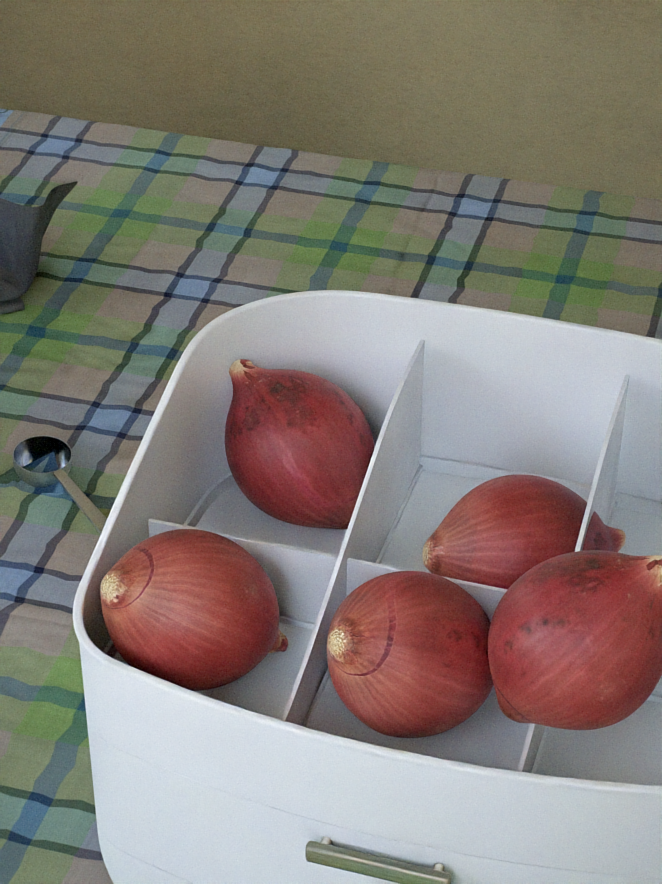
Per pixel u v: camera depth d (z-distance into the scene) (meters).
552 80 3.019
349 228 1.521
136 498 0.900
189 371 0.934
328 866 0.830
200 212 1.537
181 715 0.829
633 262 1.486
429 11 3.002
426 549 0.893
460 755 0.856
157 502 0.928
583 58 2.986
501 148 3.106
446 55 3.037
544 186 1.575
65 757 1.068
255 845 0.855
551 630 0.787
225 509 0.990
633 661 0.787
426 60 3.050
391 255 1.490
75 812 1.036
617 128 3.039
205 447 0.975
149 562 0.843
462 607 0.829
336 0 3.029
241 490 0.961
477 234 1.516
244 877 0.870
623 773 0.849
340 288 1.451
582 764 0.853
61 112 3.265
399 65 3.066
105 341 1.390
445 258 1.488
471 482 1.011
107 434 1.302
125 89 3.210
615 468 0.967
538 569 0.810
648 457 0.976
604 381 0.959
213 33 3.113
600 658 0.783
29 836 1.023
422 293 1.448
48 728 1.085
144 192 1.560
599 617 0.784
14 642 1.139
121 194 1.557
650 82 2.983
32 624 1.147
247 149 1.617
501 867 0.818
